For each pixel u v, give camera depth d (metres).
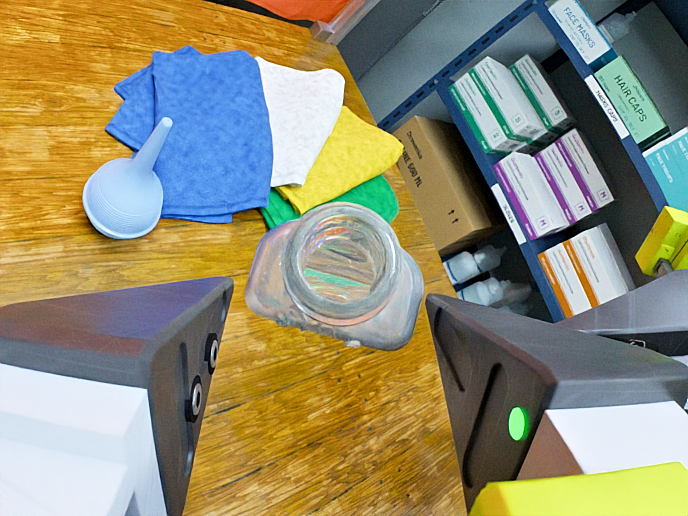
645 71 1.199
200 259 0.446
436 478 0.516
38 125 0.382
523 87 1.226
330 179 0.543
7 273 0.315
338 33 0.796
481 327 0.075
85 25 0.467
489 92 1.154
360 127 0.633
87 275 0.362
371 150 0.594
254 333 0.449
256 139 0.492
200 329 0.073
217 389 0.397
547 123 1.194
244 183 0.477
